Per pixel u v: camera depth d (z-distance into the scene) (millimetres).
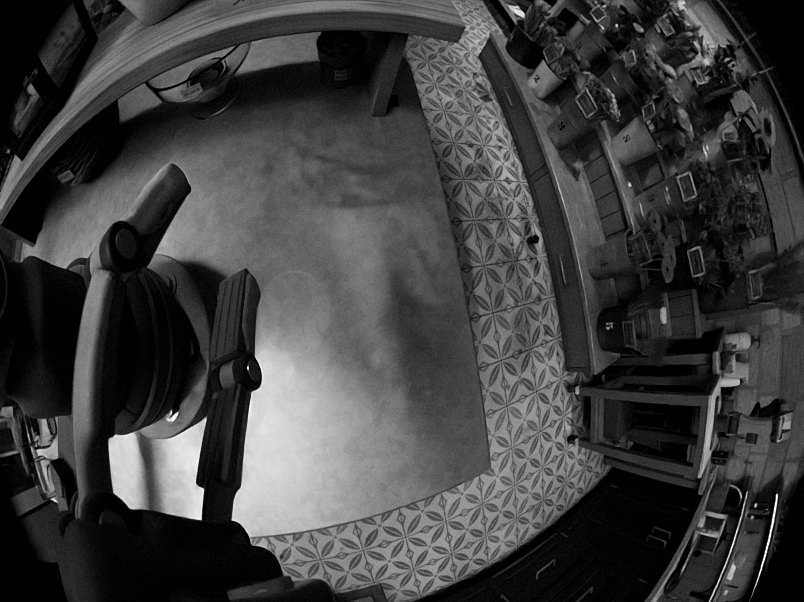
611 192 1058
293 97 292
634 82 803
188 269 210
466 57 1385
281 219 275
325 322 277
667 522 637
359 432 273
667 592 322
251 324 90
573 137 1052
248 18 126
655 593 343
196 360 194
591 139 1080
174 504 195
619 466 1189
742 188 398
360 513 261
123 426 111
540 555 956
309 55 306
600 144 1035
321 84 305
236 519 219
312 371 267
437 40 1342
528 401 1190
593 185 1157
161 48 101
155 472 194
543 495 1169
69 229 165
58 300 52
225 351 77
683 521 549
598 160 1079
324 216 288
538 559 940
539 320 1257
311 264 279
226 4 114
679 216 749
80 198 175
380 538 932
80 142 118
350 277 289
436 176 333
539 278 1287
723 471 586
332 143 300
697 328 797
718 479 610
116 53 80
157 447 201
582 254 1117
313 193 288
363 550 905
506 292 1216
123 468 175
